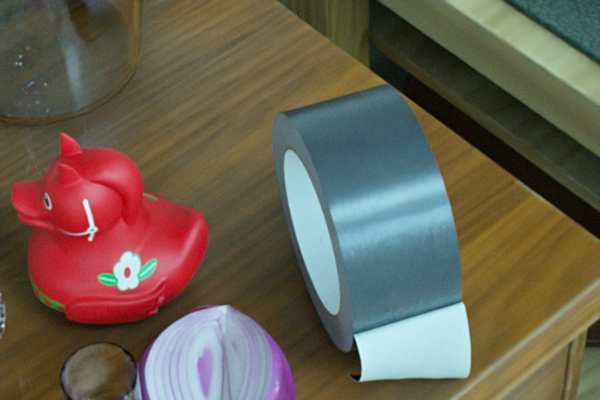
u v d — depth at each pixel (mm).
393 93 714
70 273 750
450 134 842
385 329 699
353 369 749
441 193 684
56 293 754
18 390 754
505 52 906
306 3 1076
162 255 754
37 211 738
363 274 682
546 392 824
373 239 679
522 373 752
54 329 776
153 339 768
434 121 849
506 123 1041
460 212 807
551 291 770
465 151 834
